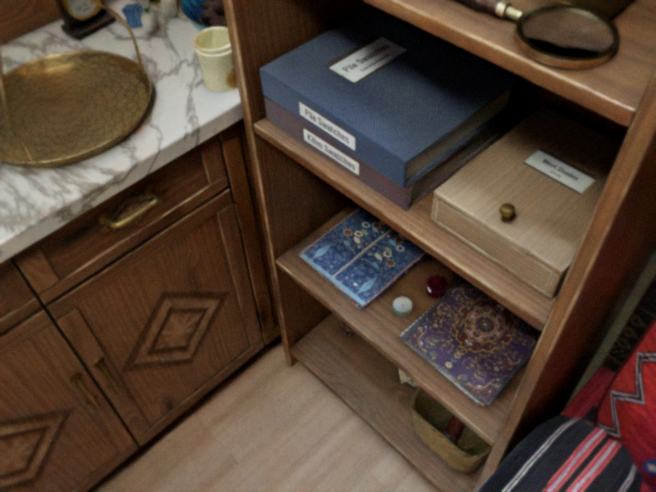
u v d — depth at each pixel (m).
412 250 1.313
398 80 0.944
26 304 0.992
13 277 0.945
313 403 1.624
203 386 1.530
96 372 1.208
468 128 0.916
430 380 1.138
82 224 0.993
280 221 1.270
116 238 1.061
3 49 1.190
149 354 1.307
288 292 1.454
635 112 0.525
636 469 0.910
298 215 1.305
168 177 1.070
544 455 0.910
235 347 1.548
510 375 1.110
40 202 0.920
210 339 1.446
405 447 1.437
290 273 1.311
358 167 0.930
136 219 1.070
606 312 0.982
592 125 0.944
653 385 0.941
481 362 1.129
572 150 0.887
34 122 1.040
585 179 0.848
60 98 1.080
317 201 1.328
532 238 0.786
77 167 0.966
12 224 0.894
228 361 1.561
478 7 0.621
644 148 0.532
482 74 0.946
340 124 0.894
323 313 1.649
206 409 1.626
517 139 0.906
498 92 0.916
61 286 1.024
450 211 0.845
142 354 1.289
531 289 0.810
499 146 0.898
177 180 1.089
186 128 1.017
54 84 1.107
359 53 0.994
